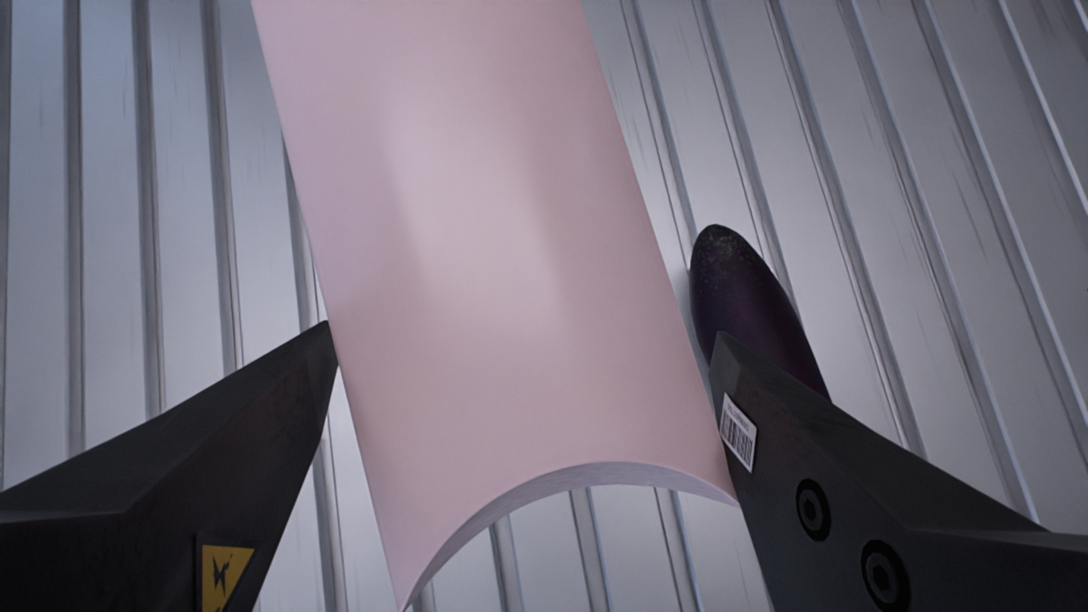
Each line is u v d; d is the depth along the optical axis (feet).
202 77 1.296
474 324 0.355
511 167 0.371
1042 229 1.174
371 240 0.373
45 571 0.202
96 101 1.289
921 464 0.280
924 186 1.200
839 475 0.279
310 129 0.394
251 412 0.310
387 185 0.372
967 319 1.139
